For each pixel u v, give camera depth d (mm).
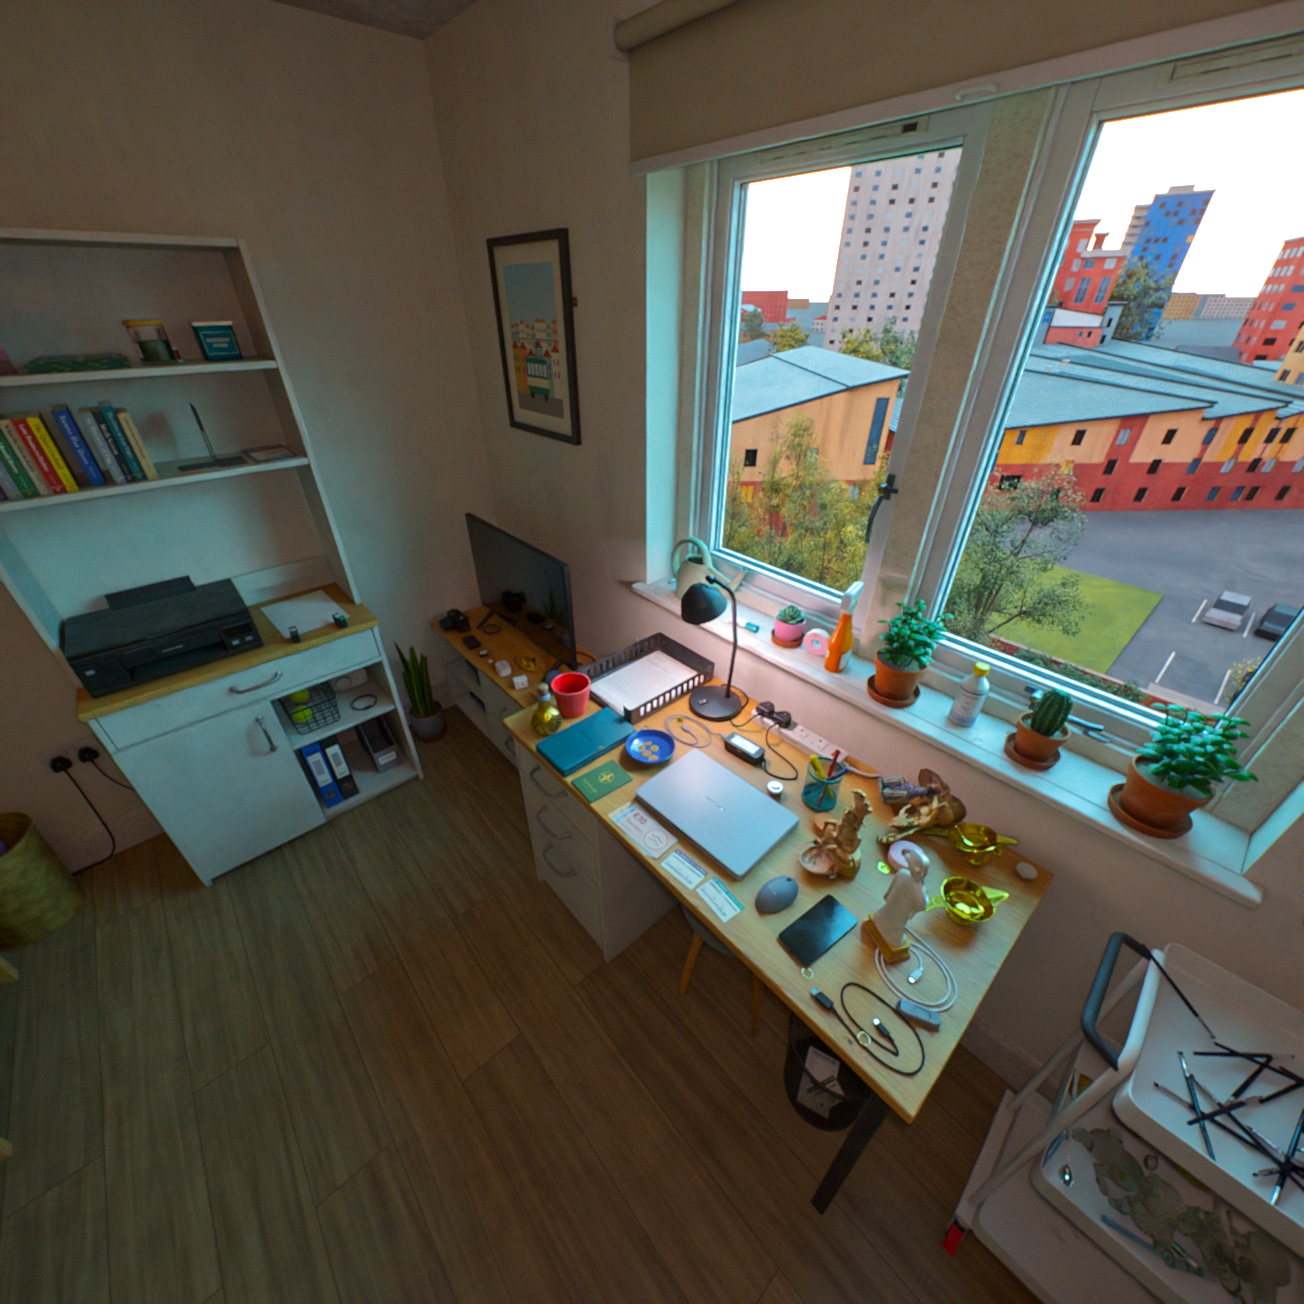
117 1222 1235
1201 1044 877
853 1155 1028
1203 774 927
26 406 1466
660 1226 1226
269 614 1943
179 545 1824
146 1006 1612
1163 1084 833
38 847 1731
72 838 1955
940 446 1149
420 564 2398
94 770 1924
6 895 1660
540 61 1398
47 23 1273
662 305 1458
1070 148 880
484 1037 1541
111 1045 1528
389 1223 1232
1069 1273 1104
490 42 1503
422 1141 1351
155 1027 1566
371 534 2212
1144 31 670
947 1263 1177
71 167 1377
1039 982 1284
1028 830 1170
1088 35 704
